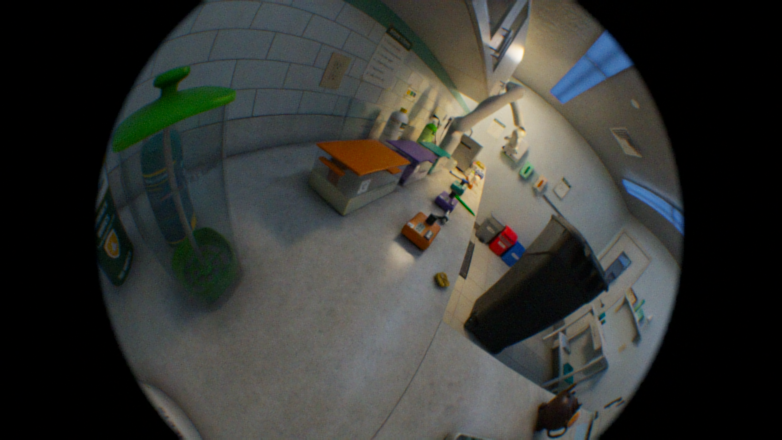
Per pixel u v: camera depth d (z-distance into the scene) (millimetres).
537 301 954
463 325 1410
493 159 2333
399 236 412
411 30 433
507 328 1133
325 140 617
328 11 209
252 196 297
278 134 431
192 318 116
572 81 633
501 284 1372
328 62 368
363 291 278
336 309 238
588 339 1078
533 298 972
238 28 101
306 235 302
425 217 460
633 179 634
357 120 673
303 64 321
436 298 330
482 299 1523
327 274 270
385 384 185
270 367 141
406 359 223
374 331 238
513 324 1096
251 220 263
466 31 284
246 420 73
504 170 2308
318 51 315
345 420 130
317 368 169
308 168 443
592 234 1735
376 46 425
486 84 679
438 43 476
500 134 2120
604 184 1366
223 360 112
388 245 376
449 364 238
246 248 228
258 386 116
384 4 265
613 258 1298
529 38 595
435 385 204
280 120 402
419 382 201
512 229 2569
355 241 344
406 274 342
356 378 179
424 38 479
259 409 95
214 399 67
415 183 668
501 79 796
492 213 2495
